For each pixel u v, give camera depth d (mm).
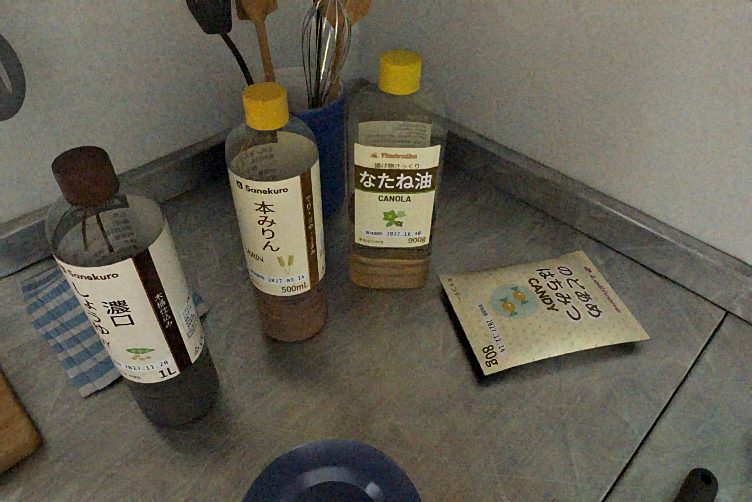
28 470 442
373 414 489
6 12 497
